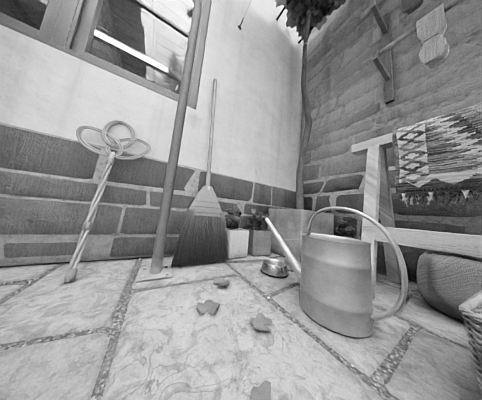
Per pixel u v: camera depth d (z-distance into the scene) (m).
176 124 0.662
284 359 0.285
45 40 0.661
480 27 0.700
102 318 0.345
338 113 1.237
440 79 0.783
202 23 1.078
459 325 0.439
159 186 0.829
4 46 0.579
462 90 0.718
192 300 0.444
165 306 0.407
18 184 0.572
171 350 0.284
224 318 0.380
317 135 1.380
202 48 1.064
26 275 0.498
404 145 0.613
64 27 0.697
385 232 0.368
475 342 0.217
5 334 0.286
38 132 0.610
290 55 1.560
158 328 0.332
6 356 0.247
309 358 0.292
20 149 0.581
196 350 0.288
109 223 0.705
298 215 0.950
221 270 0.689
